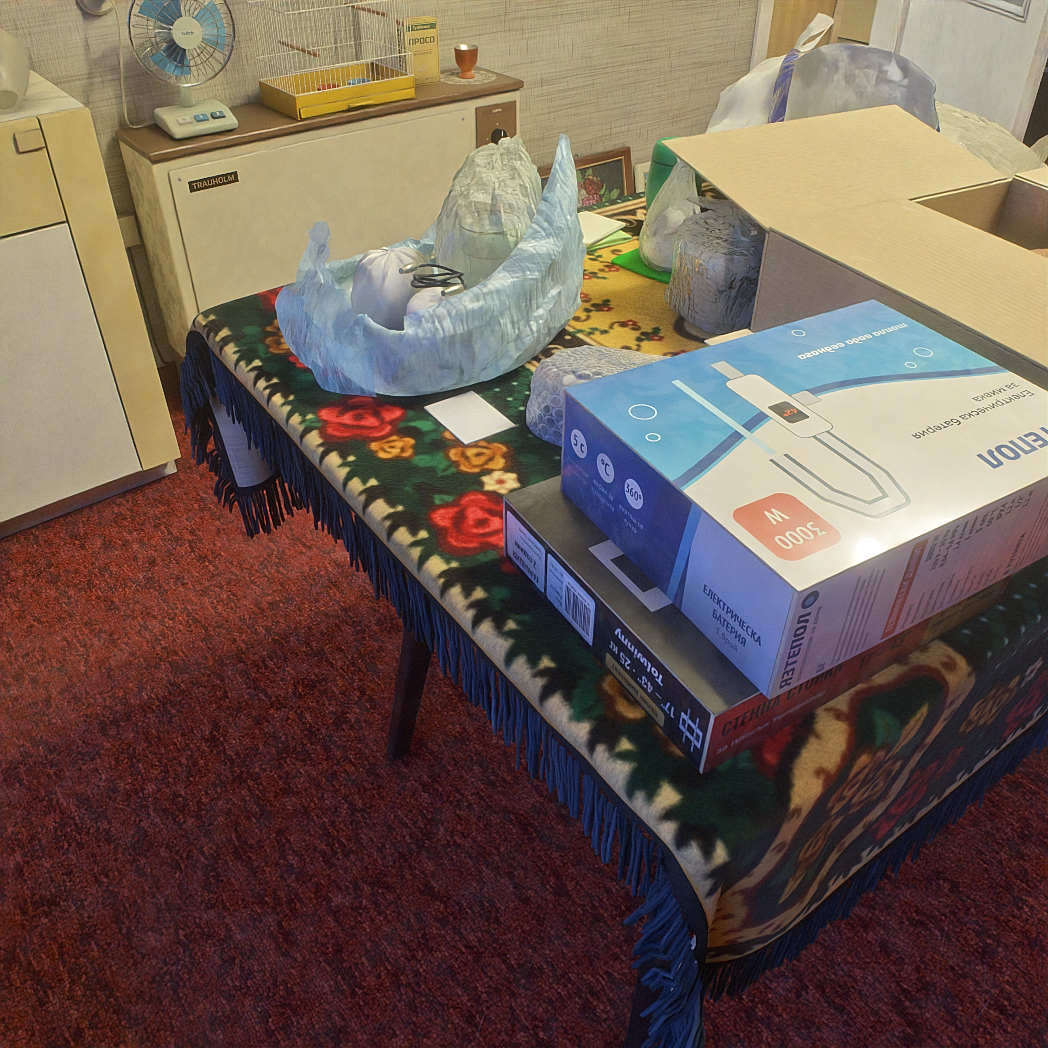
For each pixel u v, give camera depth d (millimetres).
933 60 3242
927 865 1308
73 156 1541
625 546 602
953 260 787
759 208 874
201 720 1509
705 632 548
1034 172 991
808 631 488
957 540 521
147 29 1751
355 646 1643
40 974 1172
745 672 523
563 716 573
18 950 1196
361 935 1226
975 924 1236
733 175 913
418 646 1284
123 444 1877
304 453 819
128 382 1816
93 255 1648
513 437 819
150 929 1226
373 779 1423
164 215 1874
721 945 633
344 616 1702
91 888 1271
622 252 1145
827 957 1203
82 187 1576
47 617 1692
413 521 716
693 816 512
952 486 527
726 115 1133
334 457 785
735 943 634
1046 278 761
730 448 556
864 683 590
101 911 1244
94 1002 1146
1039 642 682
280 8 1979
